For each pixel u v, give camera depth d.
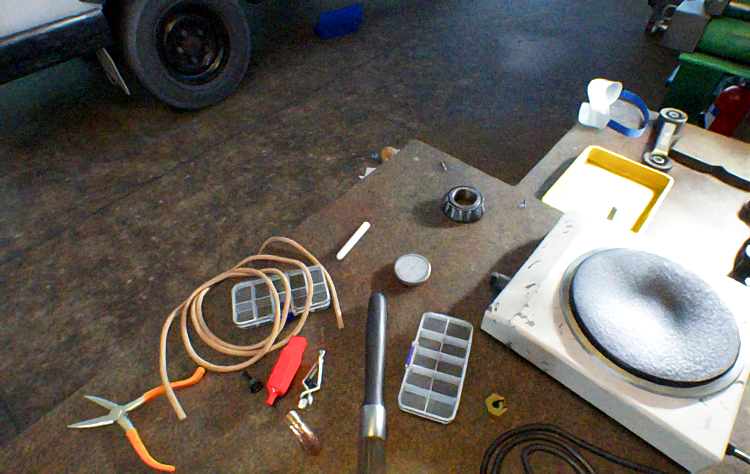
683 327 0.457
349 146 2.285
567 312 0.481
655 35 3.152
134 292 1.676
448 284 0.589
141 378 0.506
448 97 2.601
